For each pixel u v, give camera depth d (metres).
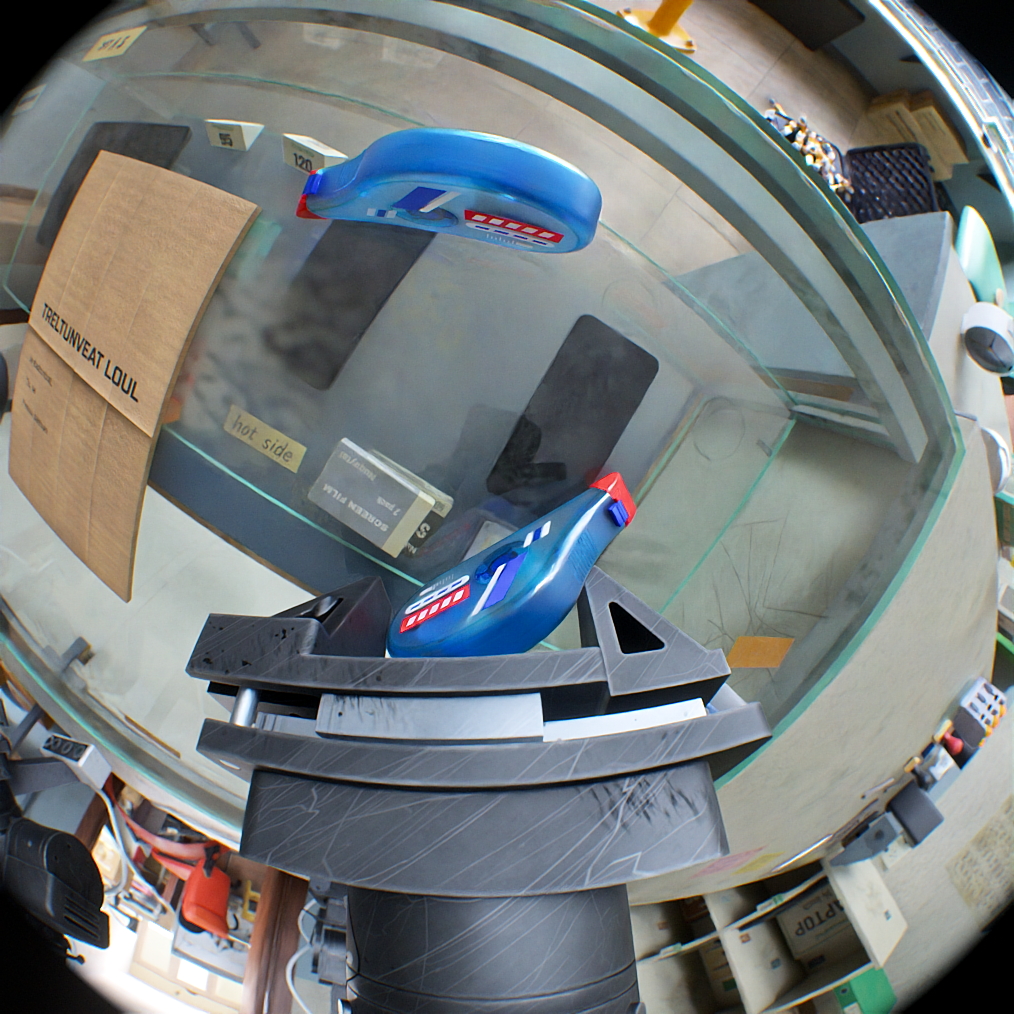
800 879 0.705
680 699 0.093
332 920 0.278
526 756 0.054
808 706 0.202
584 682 0.064
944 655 0.236
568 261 0.264
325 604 0.102
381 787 0.052
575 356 0.280
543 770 0.052
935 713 0.303
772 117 0.656
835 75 0.602
